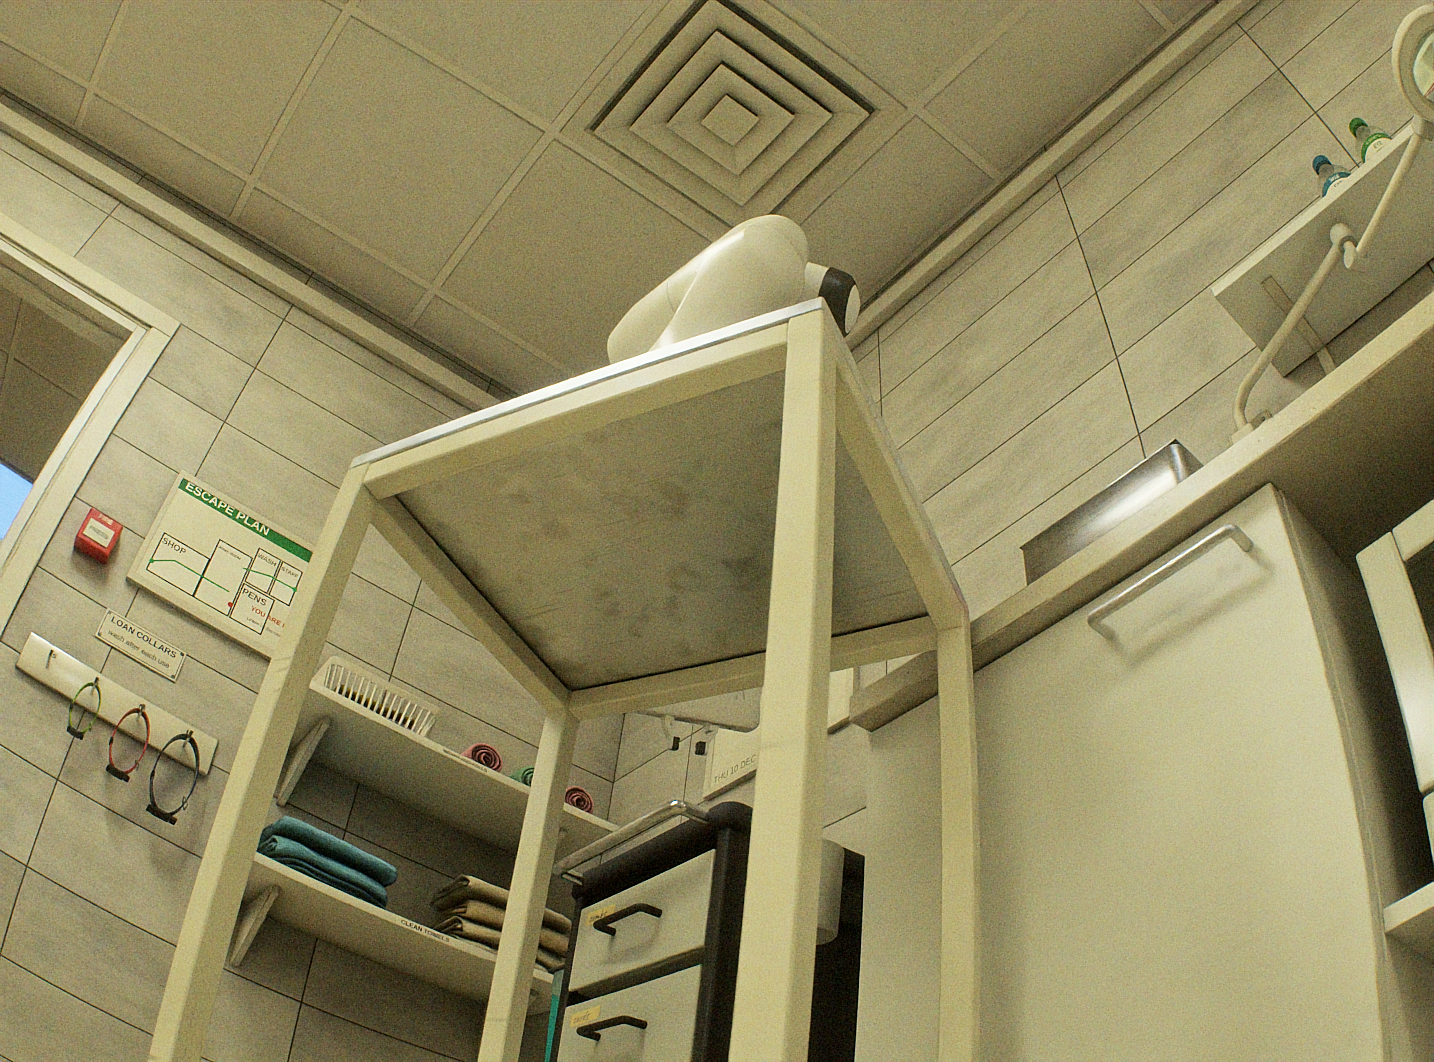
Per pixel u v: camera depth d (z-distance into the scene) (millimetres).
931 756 1007
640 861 1352
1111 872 754
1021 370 2037
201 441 2354
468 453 883
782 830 504
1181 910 678
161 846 1820
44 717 1783
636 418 873
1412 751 603
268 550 2320
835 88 2301
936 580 935
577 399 846
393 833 2171
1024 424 1950
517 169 2577
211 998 615
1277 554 762
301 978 1859
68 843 1689
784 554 629
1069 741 867
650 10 2239
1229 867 661
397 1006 1952
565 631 1082
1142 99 2076
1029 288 2145
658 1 2221
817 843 513
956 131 2369
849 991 1219
